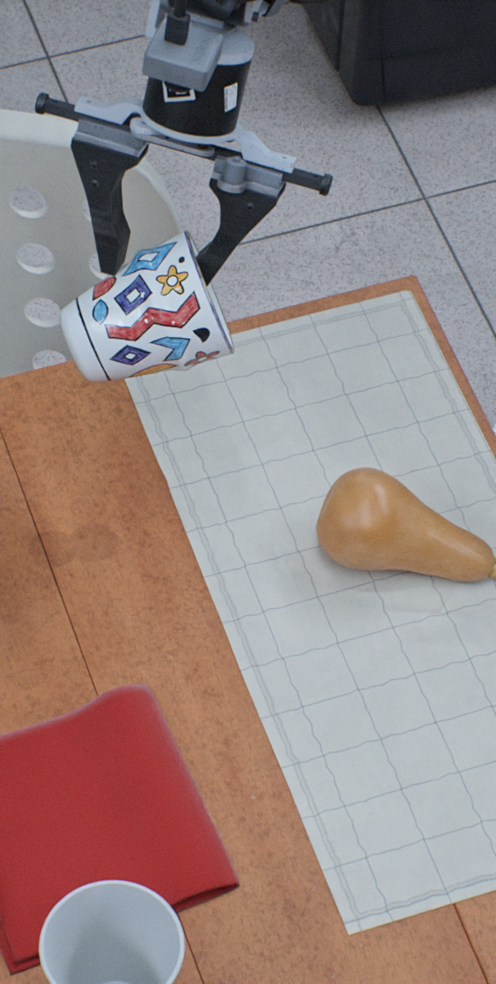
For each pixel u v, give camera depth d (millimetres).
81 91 2975
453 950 1567
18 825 1601
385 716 1658
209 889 1572
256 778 1631
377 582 1716
